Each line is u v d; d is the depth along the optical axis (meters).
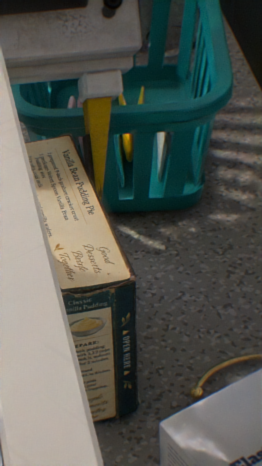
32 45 0.442
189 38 0.639
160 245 0.553
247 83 0.664
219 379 0.477
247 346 0.491
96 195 0.450
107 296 0.410
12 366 0.171
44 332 0.177
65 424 0.161
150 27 0.651
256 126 0.627
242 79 0.669
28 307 0.182
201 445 0.347
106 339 0.426
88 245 0.426
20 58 0.442
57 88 0.670
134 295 0.415
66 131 0.527
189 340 0.498
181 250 0.548
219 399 0.361
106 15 0.441
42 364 0.171
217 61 0.538
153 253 0.549
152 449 0.451
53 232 0.433
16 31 0.441
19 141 0.221
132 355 0.439
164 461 0.366
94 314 0.415
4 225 0.200
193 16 0.630
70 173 0.463
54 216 0.441
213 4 0.585
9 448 0.159
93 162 0.467
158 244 0.554
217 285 0.525
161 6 0.641
